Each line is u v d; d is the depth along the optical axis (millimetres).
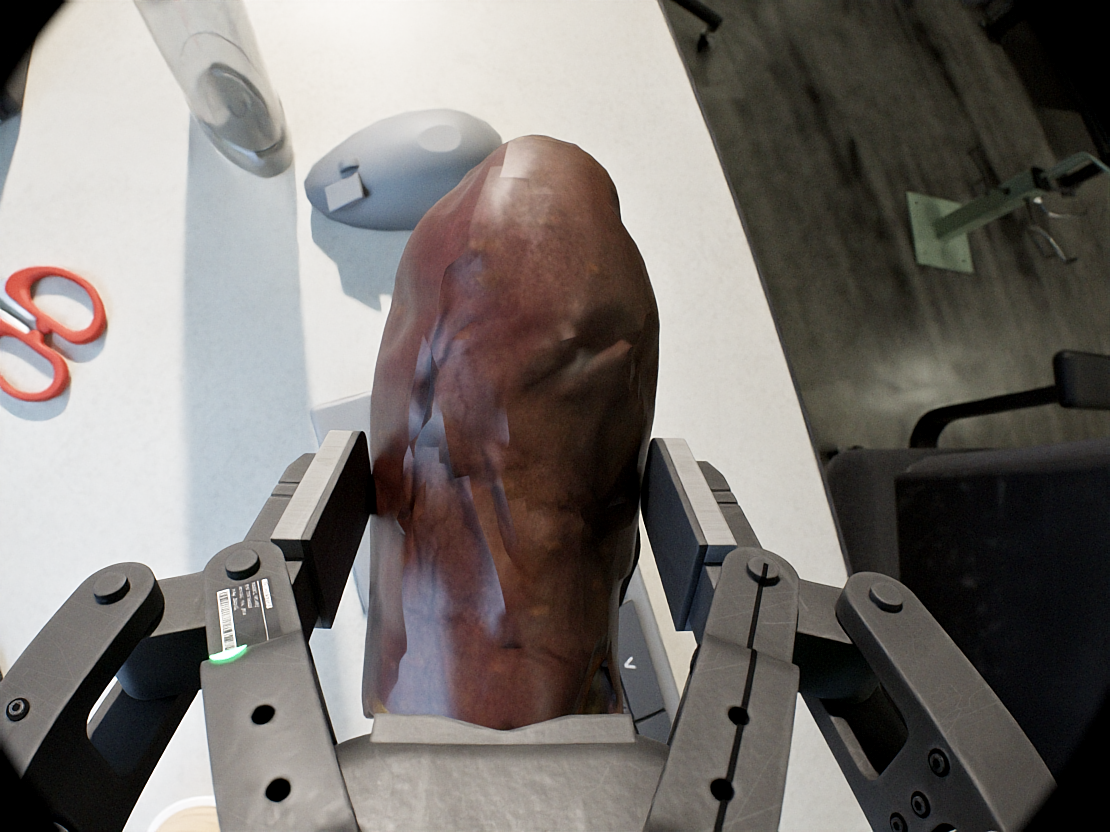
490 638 106
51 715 55
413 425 108
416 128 265
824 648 80
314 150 291
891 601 77
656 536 117
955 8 1517
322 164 271
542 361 103
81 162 265
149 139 274
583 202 107
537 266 102
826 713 84
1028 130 1494
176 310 266
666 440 119
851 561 633
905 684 67
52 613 235
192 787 237
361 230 290
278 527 89
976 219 1198
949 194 1360
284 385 272
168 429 258
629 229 321
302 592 88
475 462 105
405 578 110
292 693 57
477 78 316
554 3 334
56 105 265
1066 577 328
